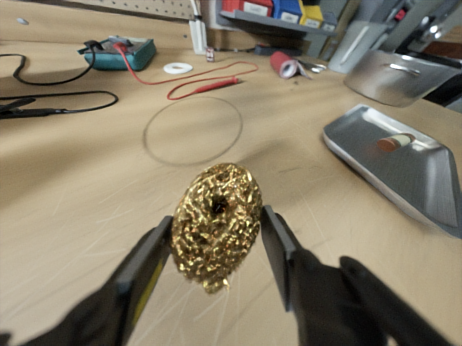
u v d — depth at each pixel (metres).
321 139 0.185
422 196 0.133
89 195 0.094
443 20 1.584
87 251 0.074
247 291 0.072
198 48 0.446
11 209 0.082
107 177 0.105
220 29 0.468
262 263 0.081
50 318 0.058
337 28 0.809
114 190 0.099
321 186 0.128
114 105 0.172
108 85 0.206
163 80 0.247
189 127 0.162
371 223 0.109
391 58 0.297
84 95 0.178
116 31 0.345
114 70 0.248
